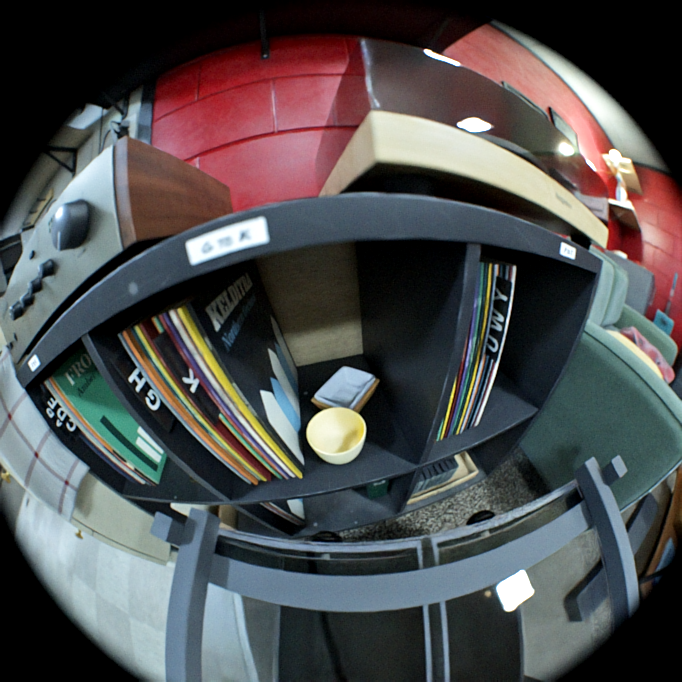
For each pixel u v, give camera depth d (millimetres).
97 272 79
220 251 98
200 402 177
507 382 460
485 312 212
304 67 142
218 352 183
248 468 292
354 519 539
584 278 200
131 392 144
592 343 264
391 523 539
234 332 232
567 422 346
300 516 522
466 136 67
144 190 71
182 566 89
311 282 471
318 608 92
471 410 333
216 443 248
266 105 213
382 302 360
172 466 332
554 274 267
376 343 455
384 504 570
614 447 192
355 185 137
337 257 449
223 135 238
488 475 579
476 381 281
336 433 386
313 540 208
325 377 546
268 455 280
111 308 88
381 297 359
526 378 407
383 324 381
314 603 95
